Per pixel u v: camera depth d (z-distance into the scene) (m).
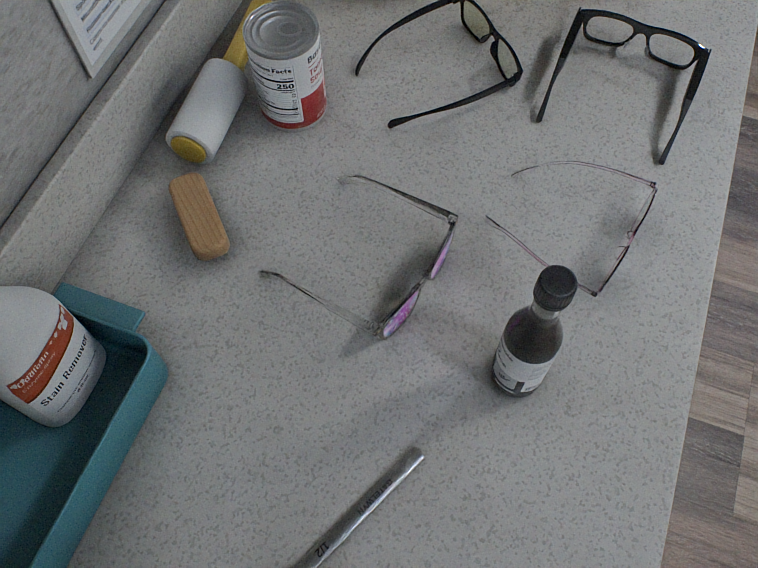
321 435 0.612
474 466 0.600
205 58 0.812
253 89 0.791
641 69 0.804
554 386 0.632
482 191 0.729
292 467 0.600
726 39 0.826
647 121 0.770
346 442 0.609
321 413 0.621
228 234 0.705
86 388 0.612
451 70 0.804
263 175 0.738
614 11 0.846
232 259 0.692
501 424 0.616
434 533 0.575
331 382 0.634
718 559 1.426
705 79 0.798
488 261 0.691
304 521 0.580
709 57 0.813
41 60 0.591
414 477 0.596
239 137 0.761
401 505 0.585
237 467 0.600
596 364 0.642
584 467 0.600
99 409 0.620
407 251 0.696
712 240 0.701
